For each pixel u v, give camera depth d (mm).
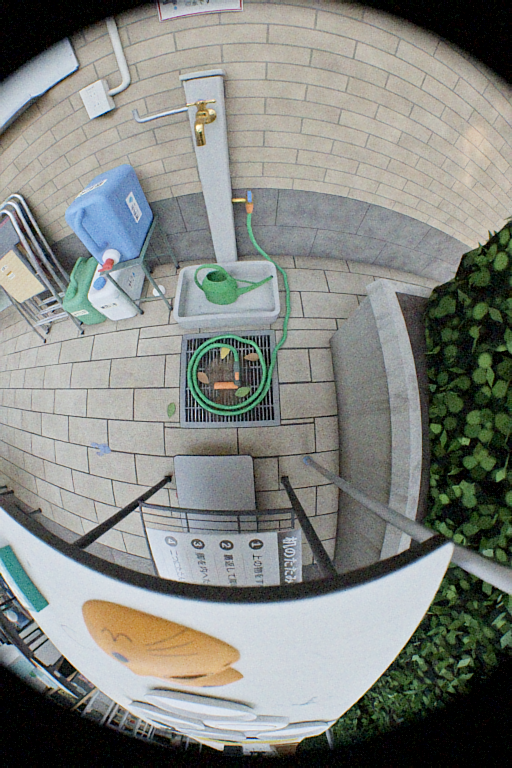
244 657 54
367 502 296
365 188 530
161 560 425
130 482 756
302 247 939
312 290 958
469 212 404
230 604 76
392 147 299
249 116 281
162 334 904
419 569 75
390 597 70
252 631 67
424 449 357
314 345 895
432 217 553
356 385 659
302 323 917
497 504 127
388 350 451
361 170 449
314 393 851
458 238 599
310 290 958
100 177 321
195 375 850
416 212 565
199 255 969
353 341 665
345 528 633
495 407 183
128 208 428
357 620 66
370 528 463
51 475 727
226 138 335
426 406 378
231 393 848
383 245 842
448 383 311
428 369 398
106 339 901
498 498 130
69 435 789
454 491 244
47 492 696
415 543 299
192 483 696
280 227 809
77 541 212
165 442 802
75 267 670
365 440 585
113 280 643
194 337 900
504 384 163
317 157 433
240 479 703
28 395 825
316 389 855
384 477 453
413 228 666
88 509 704
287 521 732
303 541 707
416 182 409
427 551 82
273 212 720
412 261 909
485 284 185
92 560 85
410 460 356
